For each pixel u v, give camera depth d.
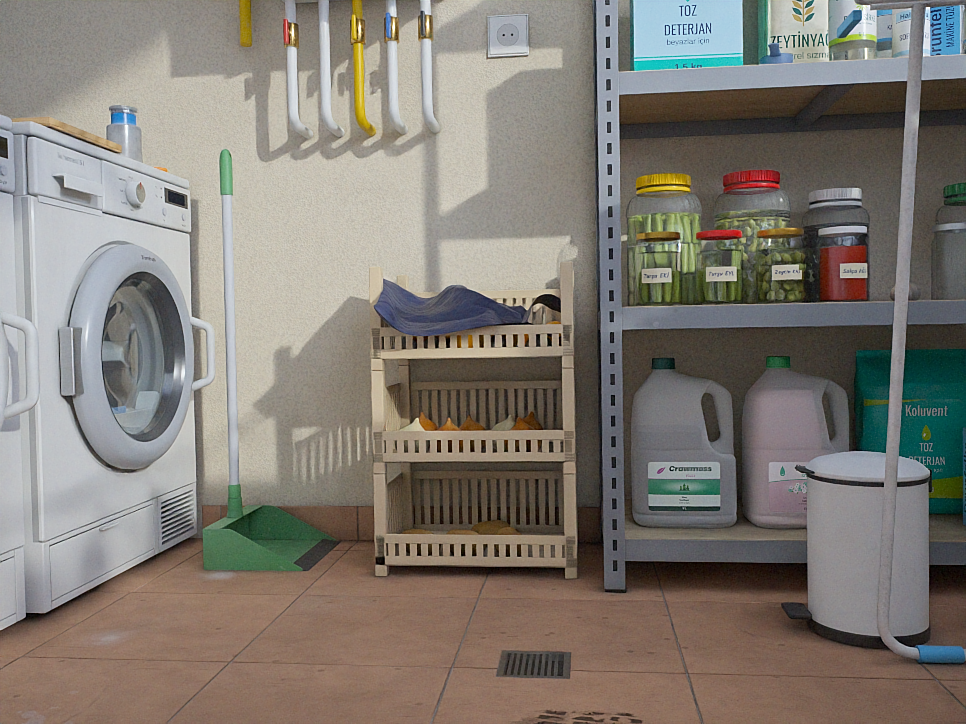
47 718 1.135
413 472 2.040
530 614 1.512
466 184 2.029
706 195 1.970
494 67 2.014
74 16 2.123
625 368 2.002
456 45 2.022
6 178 1.441
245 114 2.083
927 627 1.352
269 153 2.079
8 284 1.451
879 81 1.550
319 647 1.373
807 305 1.575
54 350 1.541
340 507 2.075
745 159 1.958
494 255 2.027
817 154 1.941
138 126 2.114
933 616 1.465
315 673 1.268
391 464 2.070
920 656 1.257
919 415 1.780
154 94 2.107
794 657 1.296
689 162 1.972
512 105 2.012
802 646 1.339
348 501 2.084
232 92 2.085
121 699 1.190
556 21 1.995
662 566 1.800
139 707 1.163
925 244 1.921
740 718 1.098
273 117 2.076
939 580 1.669
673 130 1.965
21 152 1.486
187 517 2.055
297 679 1.247
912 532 1.322
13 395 1.460
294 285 2.083
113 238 1.741
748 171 1.792
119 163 1.763
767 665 1.267
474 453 1.734
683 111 1.870
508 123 2.014
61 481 1.556
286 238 2.081
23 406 1.366
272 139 2.078
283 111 2.072
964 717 1.090
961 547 1.559
